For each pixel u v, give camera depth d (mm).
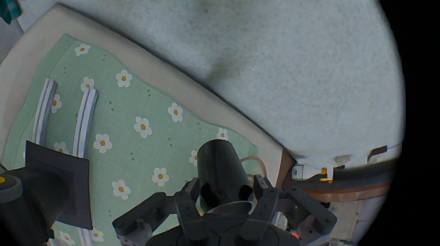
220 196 112
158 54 287
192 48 240
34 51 137
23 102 118
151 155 221
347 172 432
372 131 115
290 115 284
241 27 165
